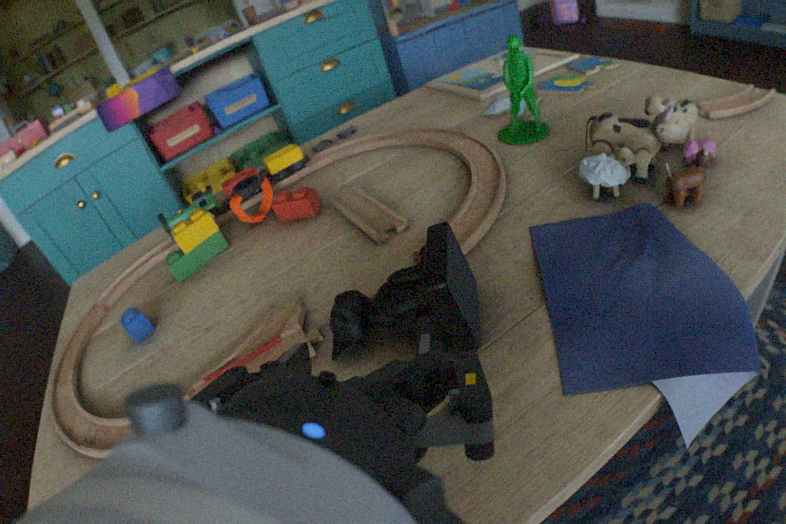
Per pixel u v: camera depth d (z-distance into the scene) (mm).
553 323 348
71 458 372
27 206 1366
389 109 884
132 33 3740
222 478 62
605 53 2415
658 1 2703
